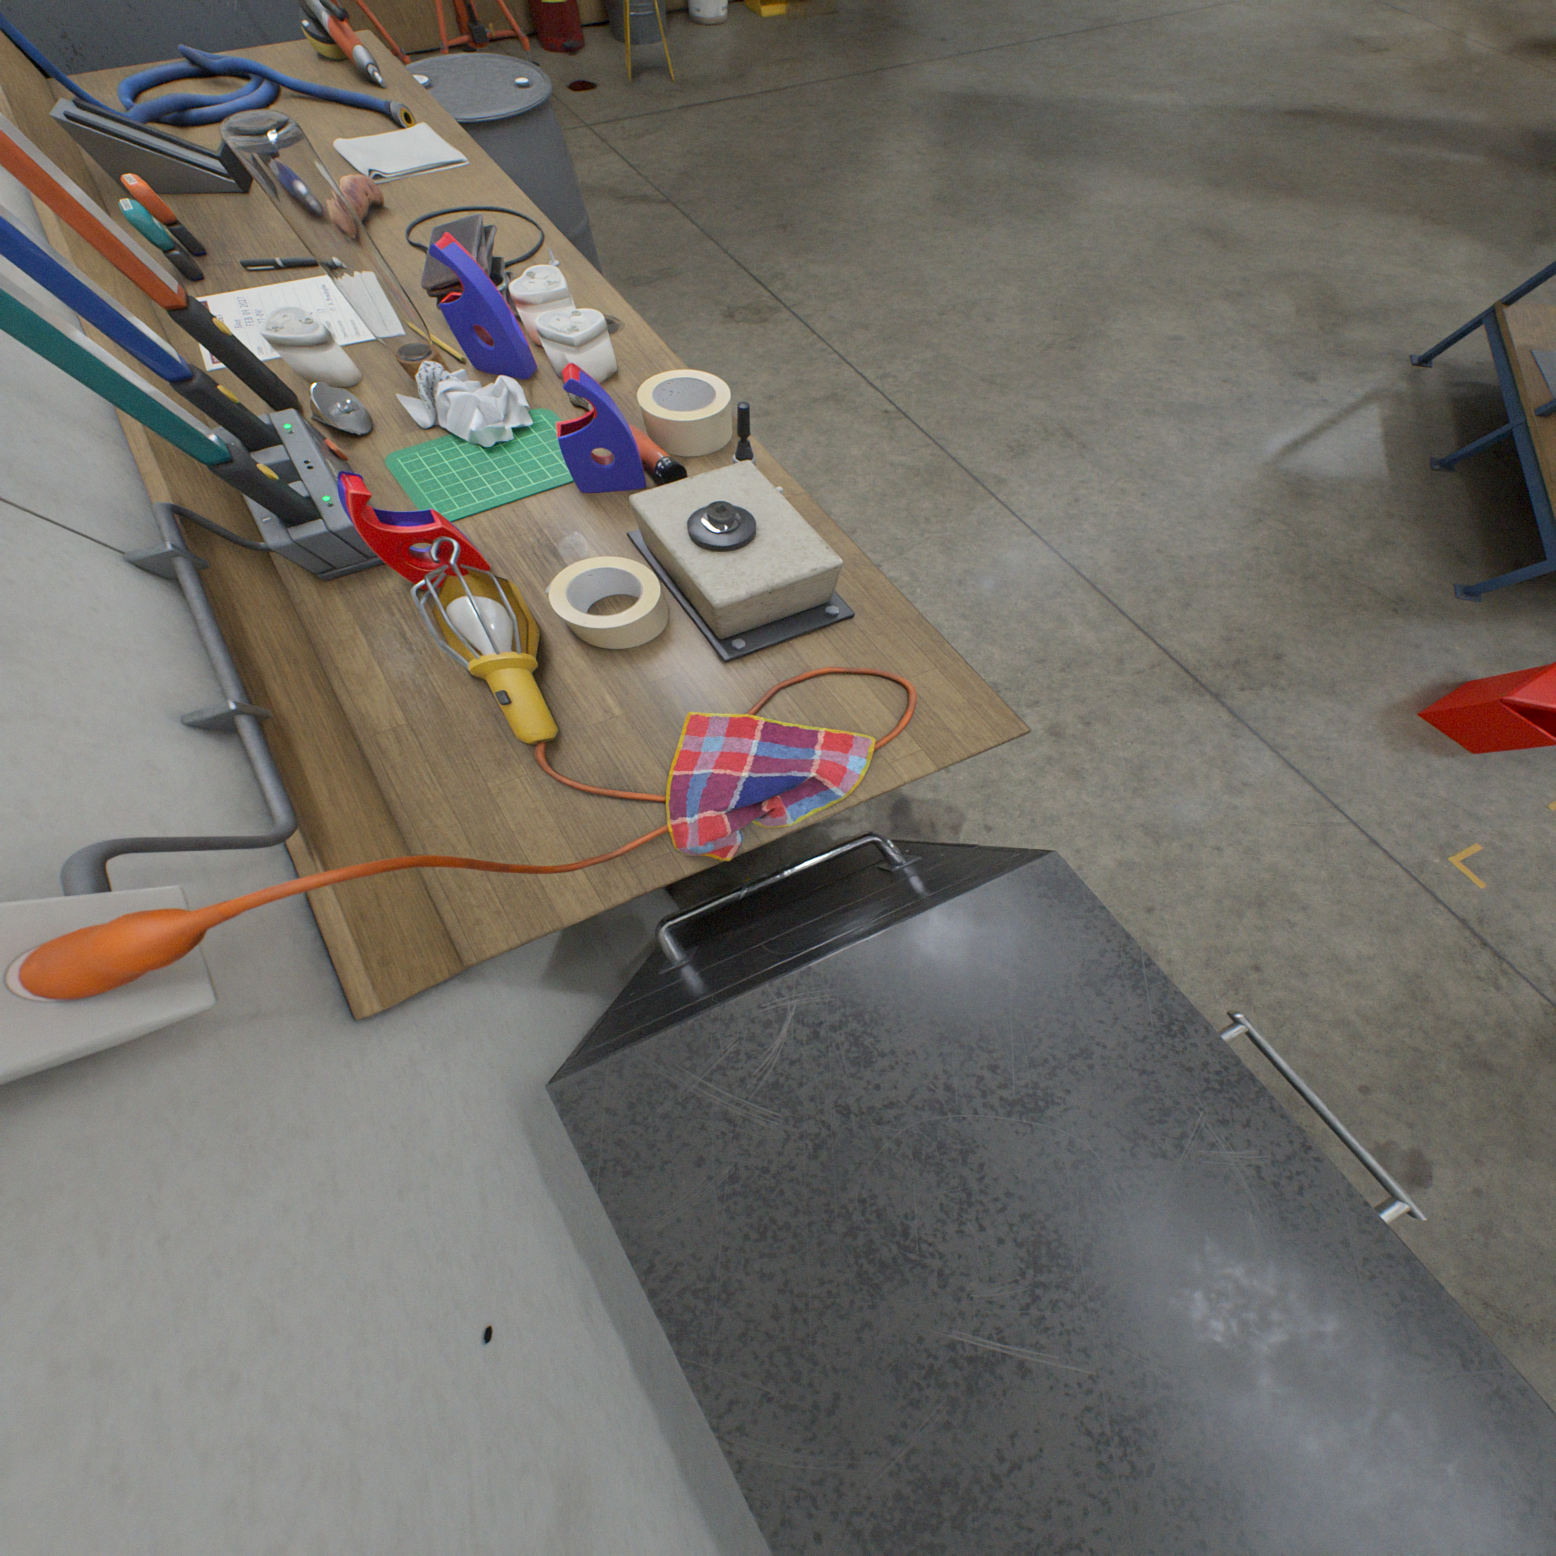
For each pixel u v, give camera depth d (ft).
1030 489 5.637
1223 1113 1.066
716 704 1.485
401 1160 0.875
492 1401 0.771
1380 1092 3.715
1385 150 8.158
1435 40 9.508
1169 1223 1.002
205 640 1.117
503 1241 0.949
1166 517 5.526
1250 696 4.800
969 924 1.187
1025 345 6.450
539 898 1.295
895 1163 1.029
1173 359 6.396
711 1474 1.036
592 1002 1.826
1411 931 4.099
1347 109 8.589
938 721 1.475
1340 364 6.405
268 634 1.367
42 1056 0.501
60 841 0.727
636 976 1.834
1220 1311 0.958
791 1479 0.875
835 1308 0.952
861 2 9.743
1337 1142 3.607
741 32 9.259
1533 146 8.259
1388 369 6.384
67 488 1.139
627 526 1.702
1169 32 9.480
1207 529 5.477
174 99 2.410
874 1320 0.947
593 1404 0.908
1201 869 4.246
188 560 1.207
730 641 1.528
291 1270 0.661
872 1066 1.086
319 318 2.027
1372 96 8.752
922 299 6.735
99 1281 0.524
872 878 1.842
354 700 1.474
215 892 0.877
